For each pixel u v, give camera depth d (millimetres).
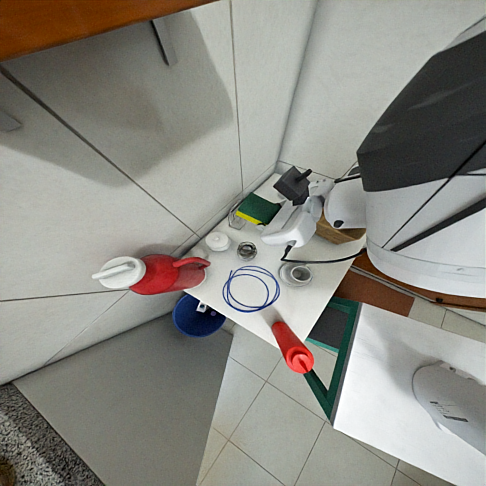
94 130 154
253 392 899
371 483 749
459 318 1041
